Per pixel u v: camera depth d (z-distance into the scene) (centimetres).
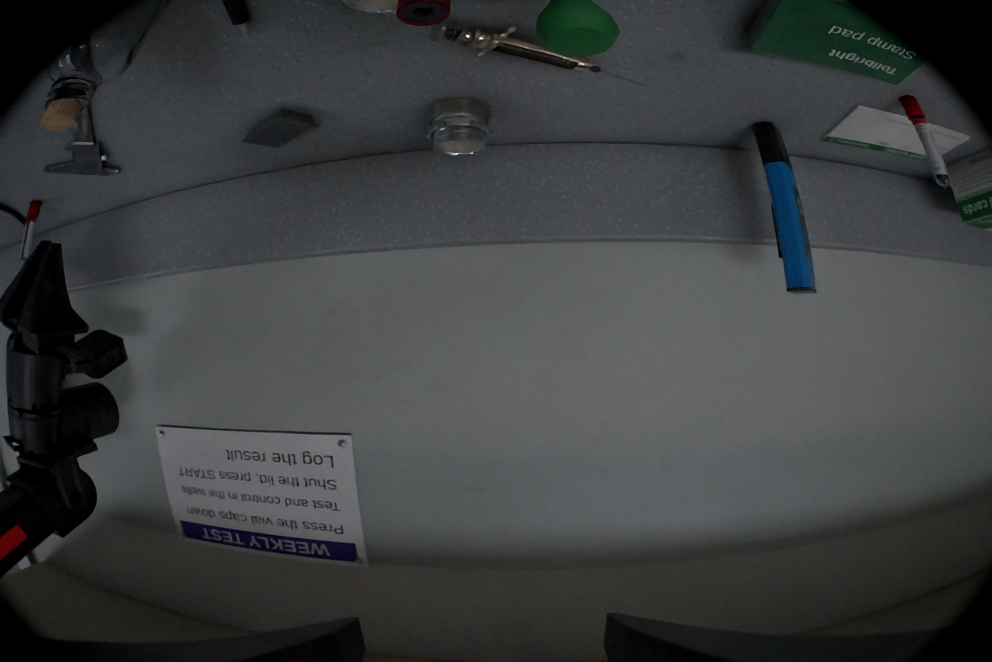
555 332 39.3
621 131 34.2
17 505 24.3
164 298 42.7
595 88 27.1
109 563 45.0
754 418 37.8
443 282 40.0
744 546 38.0
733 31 17.8
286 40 19.0
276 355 41.5
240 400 42.0
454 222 37.8
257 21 16.4
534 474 39.6
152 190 38.8
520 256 39.4
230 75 21.6
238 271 41.8
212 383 42.3
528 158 37.2
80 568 45.9
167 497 43.3
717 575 38.2
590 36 13.1
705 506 38.3
